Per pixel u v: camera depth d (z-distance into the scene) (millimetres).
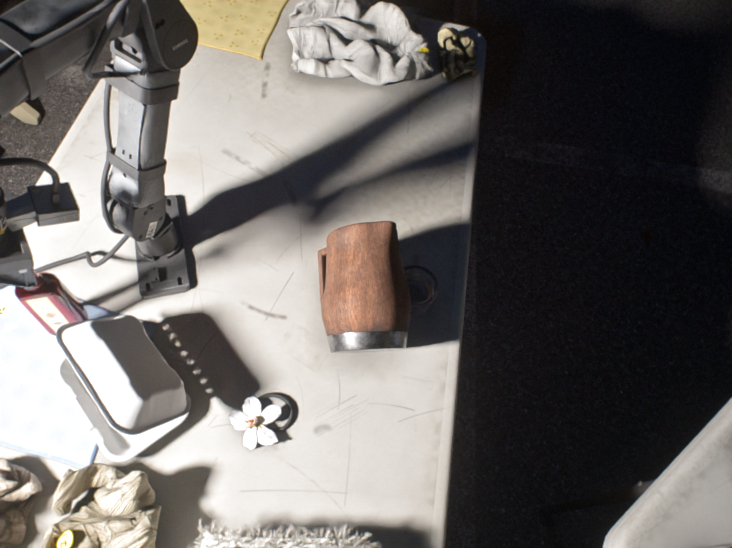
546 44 2406
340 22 1105
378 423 762
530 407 1568
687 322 1766
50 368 751
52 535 621
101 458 702
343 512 700
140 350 690
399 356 815
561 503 1330
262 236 894
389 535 693
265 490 704
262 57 1105
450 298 873
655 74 2381
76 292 811
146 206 726
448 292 878
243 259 869
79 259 839
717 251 1926
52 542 619
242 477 708
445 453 751
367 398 778
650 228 1946
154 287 817
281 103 1047
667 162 2120
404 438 755
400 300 726
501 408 1557
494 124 2124
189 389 758
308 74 1094
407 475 731
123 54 597
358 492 714
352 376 792
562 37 2443
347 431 752
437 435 762
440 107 1087
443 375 807
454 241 929
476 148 1044
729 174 2123
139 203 707
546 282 1786
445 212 958
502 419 1541
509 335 1675
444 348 829
